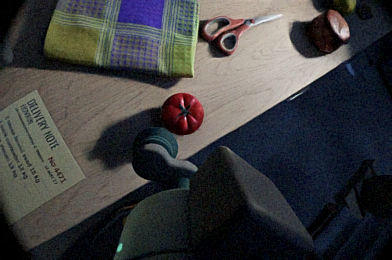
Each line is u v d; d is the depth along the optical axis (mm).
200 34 346
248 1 395
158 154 114
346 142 1655
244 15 385
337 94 1710
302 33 431
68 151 253
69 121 260
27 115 241
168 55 307
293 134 1471
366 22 553
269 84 376
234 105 345
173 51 310
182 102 264
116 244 779
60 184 243
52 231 231
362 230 1077
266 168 1352
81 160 258
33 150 238
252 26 386
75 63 264
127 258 53
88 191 254
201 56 339
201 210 55
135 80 298
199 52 339
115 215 819
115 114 281
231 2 380
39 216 229
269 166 1362
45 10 267
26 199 225
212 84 337
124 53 283
